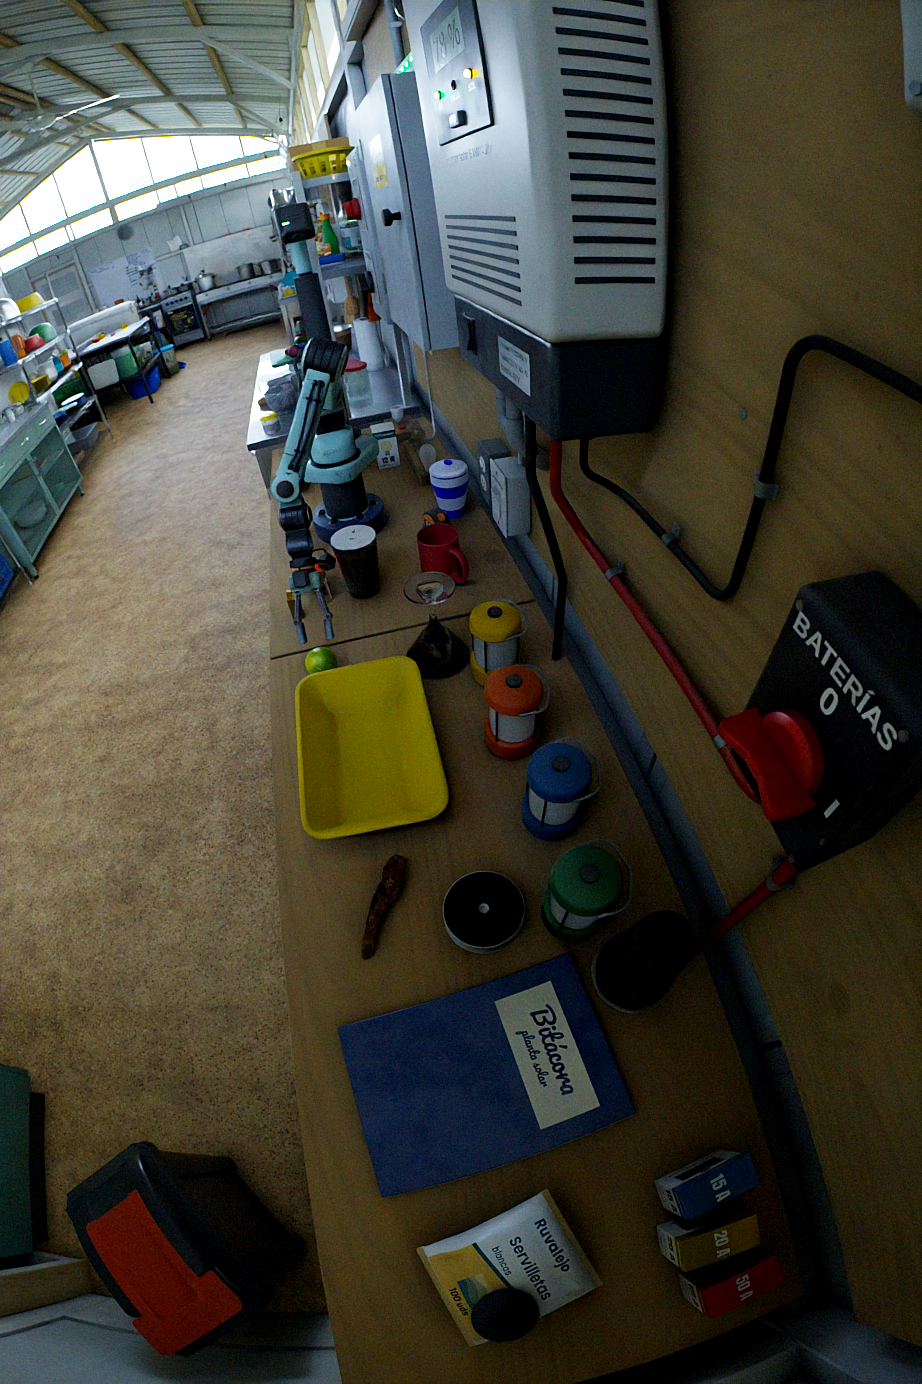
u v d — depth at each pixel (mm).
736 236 245
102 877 1747
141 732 2170
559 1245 350
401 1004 599
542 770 632
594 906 521
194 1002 1431
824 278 197
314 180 1140
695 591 463
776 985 402
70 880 1753
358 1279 387
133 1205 704
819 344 212
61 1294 739
